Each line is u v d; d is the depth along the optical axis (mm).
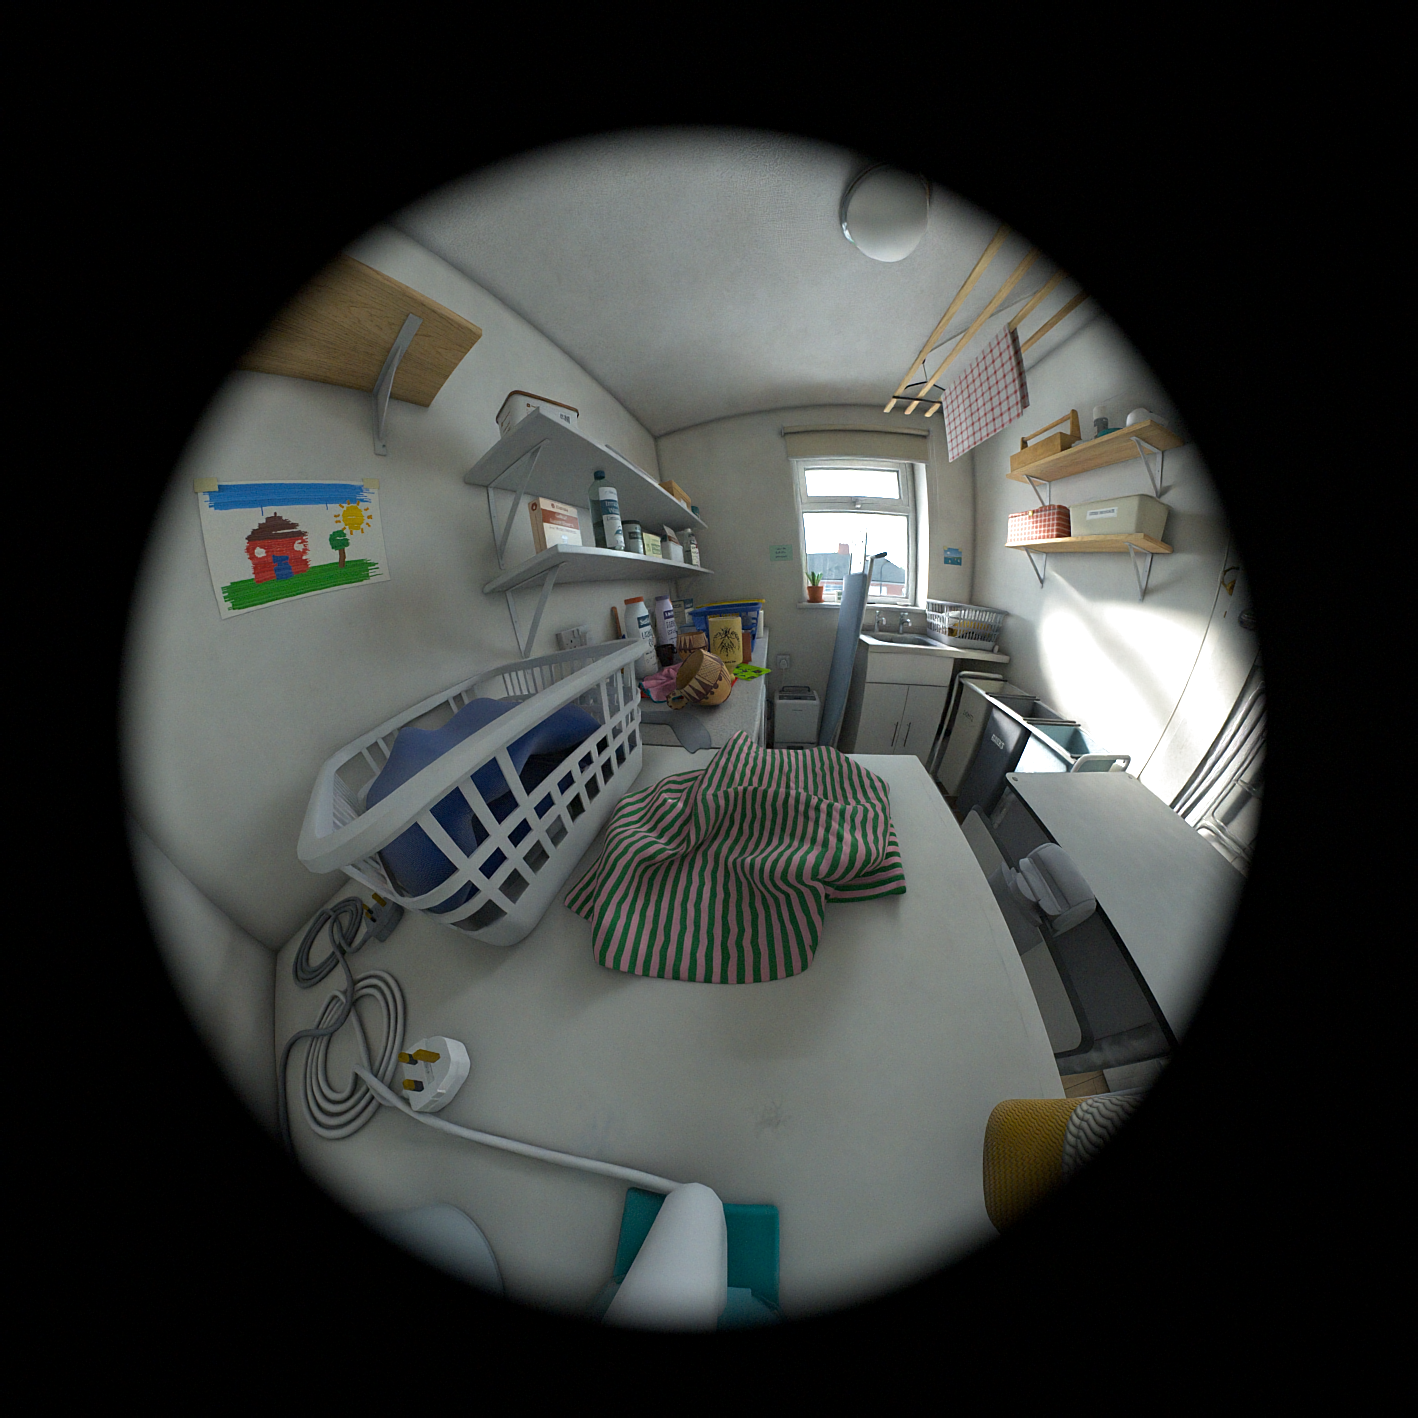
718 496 1323
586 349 429
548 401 300
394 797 80
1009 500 520
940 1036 69
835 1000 120
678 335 435
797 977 144
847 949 151
